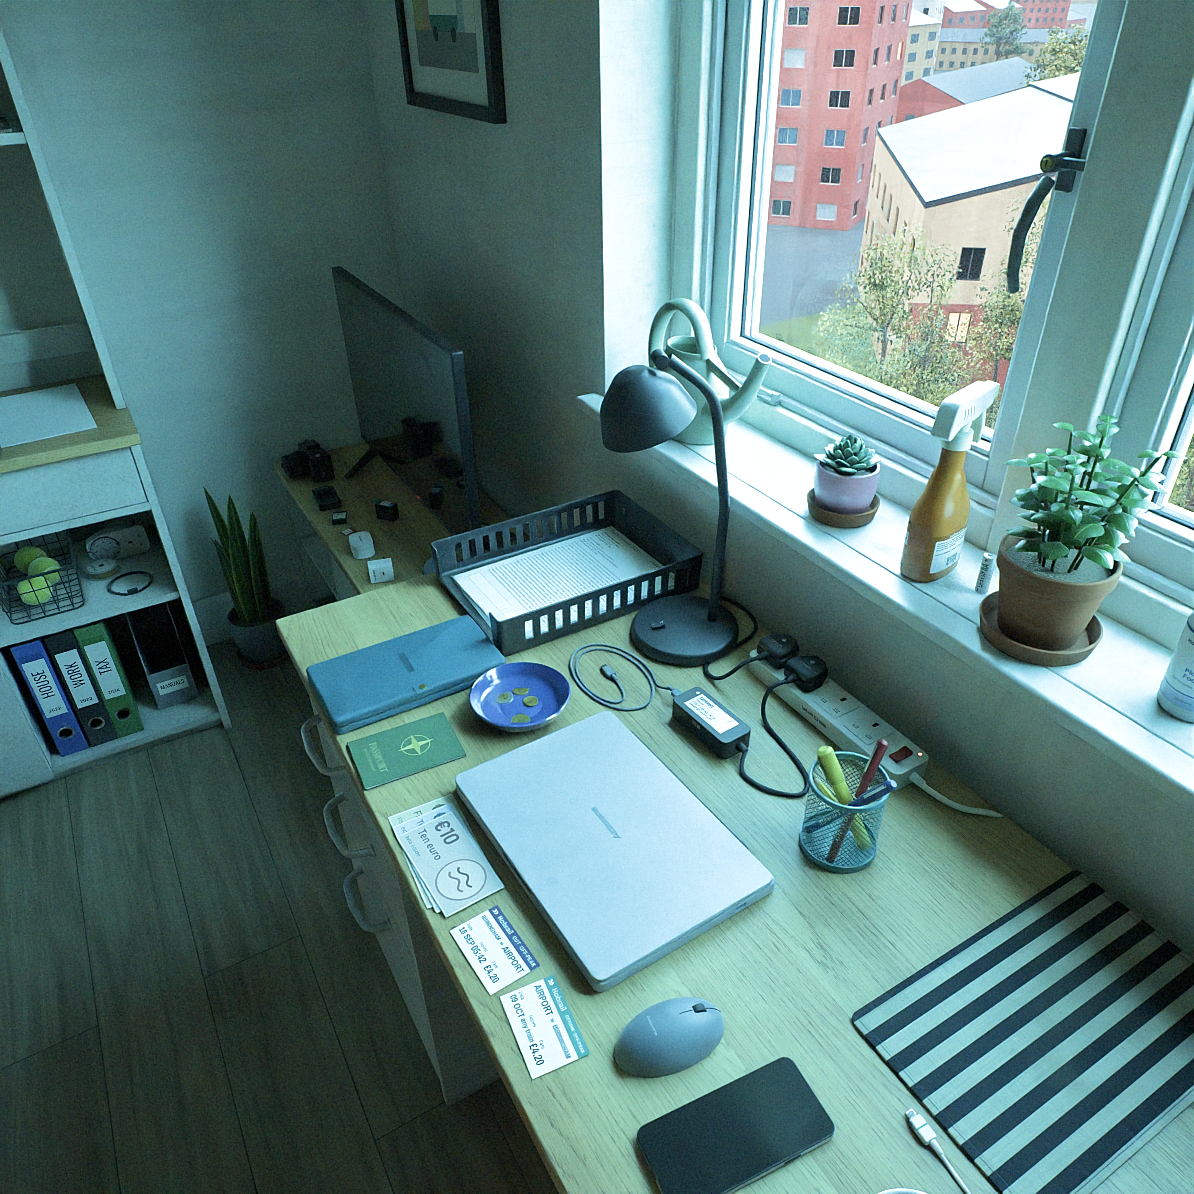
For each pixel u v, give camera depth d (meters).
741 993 0.839
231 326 2.202
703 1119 0.737
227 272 2.140
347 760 1.103
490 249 1.821
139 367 2.141
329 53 2.034
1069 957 0.860
